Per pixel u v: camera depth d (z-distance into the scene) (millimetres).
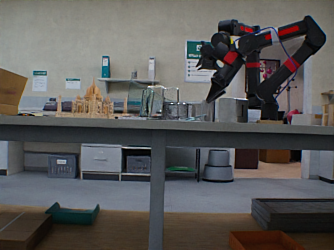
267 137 1289
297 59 1271
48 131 1276
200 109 1696
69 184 4334
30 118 1210
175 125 1218
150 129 1282
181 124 1219
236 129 1222
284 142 1291
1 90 1959
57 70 5280
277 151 7637
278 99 8857
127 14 5286
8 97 2091
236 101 1335
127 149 5277
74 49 5280
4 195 3515
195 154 5331
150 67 5044
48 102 4930
